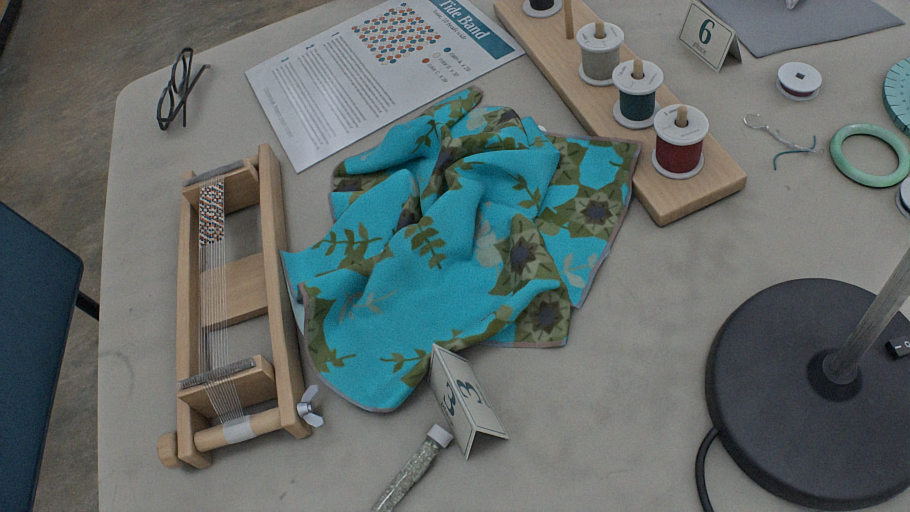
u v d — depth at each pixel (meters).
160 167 0.639
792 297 0.440
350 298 0.497
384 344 0.477
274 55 0.735
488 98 0.636
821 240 0.491
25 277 0.618
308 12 0.785
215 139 0.654
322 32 0.747
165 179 0.626
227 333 0.502
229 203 0.569
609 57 0.575
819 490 0.358
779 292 0.445
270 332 0.498
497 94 0.638
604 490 0.396
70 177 1.782
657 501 0.388
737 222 0.512
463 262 0.511
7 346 0.567
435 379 0.438
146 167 0.643
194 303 0.499
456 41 0.699
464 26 0.715
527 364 0.458
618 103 0.576
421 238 0.478
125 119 0.703
